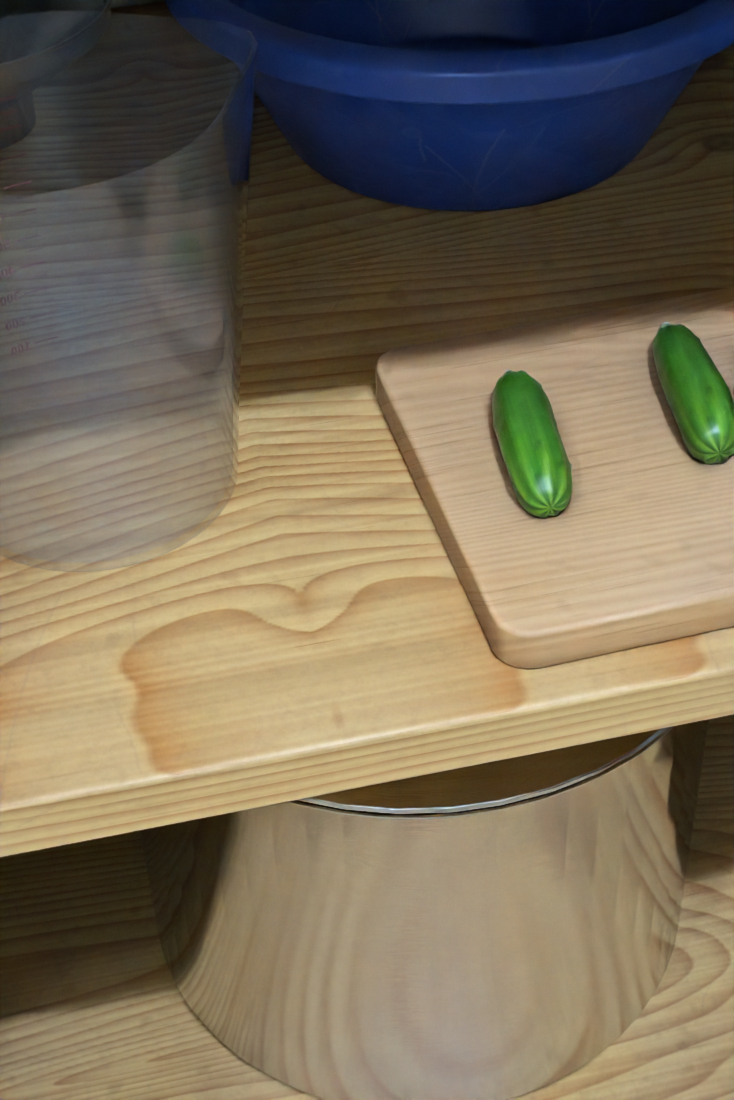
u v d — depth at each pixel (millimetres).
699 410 590
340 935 753
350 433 638
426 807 686
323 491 614
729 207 743
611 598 547
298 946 769
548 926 761
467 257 721
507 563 560
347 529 599
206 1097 855
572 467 594
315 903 744
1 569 590
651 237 728
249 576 583
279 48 668
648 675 544
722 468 591
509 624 540
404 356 644
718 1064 859
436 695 541
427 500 599
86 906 942
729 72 832
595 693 540
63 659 557
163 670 553
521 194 734
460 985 771
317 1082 837
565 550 564
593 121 699
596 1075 857
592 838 735
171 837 787
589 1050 848
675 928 884
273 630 564
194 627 566
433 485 590
